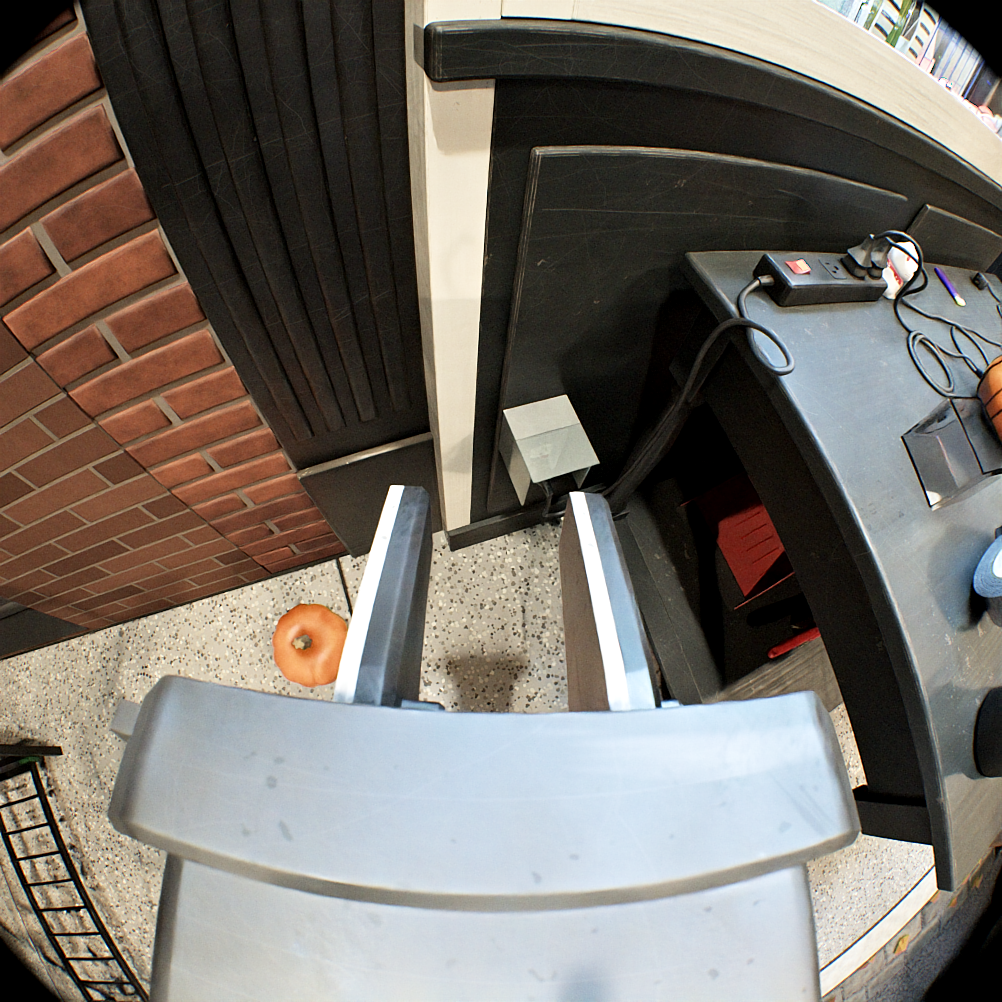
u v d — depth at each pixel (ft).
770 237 1.491
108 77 0.497
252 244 1.161
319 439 2.201
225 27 0.537
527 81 0.815
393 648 0.244
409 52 0.772
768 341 1.259
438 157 0.960
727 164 1.125
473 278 1.391
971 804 0.736
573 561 0.341
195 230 1.001
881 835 1.085
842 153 1.134
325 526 3.084
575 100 0.890
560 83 0.836
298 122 0.857
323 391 1.865
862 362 1.288
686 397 1.839
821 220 1.435
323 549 3.422
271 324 1.475
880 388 1.253
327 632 3.026
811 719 0.173
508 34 0.645
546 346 1.777
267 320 1.451
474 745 0.169
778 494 1.516
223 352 1.509
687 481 3.302
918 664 0.907
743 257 1.419
